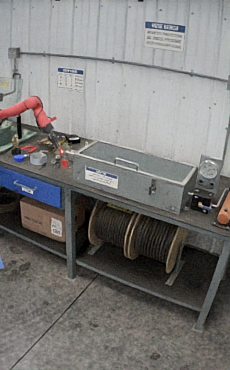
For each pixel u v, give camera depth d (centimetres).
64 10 240.8
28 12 254.7
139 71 236.1
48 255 280.4
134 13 217.6
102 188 208.0
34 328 212.6
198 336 212.5
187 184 186.7
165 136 249.1
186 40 208.9
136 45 228.4
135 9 215.5
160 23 210.5
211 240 266.8
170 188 184.8
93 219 238.8
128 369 188.7
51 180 220.7
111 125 267.5
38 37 263.6
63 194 221.9
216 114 222.8
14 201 298.8
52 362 189.5
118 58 239.6
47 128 206.2
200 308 213.6
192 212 192.2
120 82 245.5
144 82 238.5
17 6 258.6
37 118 205.4
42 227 271.1
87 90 264.1
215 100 218.9
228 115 218.8
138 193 196.5
